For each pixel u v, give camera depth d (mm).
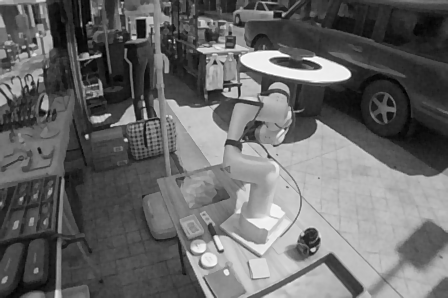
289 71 2590
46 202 819
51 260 629
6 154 1073
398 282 1240
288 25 4060
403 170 2268
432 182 2071
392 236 1559
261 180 721
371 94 2900
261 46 5029
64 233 1228
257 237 793
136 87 2417
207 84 3309
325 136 2875
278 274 708
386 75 2688
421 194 1930
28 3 8689
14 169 993
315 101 3243
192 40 3652
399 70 2419
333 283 659
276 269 725
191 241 822
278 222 802
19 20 8241
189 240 826
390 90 2615
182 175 1134
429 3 2058
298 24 3857
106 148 2156
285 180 2192
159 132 2343
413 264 1335
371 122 2979
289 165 2376
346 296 613
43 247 619
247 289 666
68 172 2104
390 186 2061
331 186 2102
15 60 7096
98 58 4137
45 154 1071
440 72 1999
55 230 733
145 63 2376
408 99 2486
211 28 3717
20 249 598
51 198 857
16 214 759
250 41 5276
